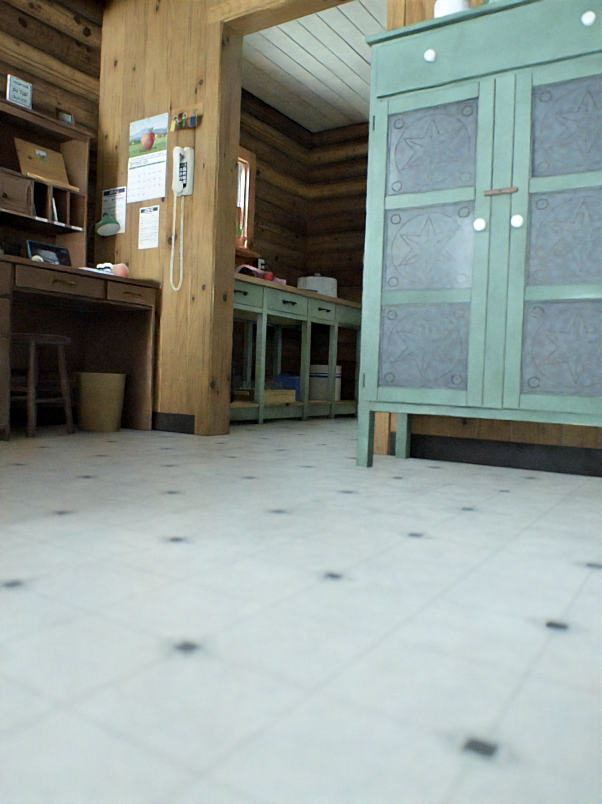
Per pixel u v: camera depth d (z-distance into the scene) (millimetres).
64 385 2968
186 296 3207
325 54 4080
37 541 1126
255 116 4825
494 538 1272
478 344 1986
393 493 1743
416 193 2091
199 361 3145
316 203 5401
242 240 4530
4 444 2502
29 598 845
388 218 2158
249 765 499
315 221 5410
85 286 2875
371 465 2253
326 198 5386
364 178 5164
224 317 3188
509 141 1922
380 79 2152
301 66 4259
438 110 2055
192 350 3190
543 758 519
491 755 522
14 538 1139
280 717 574
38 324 3287
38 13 3219
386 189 2160
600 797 469
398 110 2119
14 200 2907
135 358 3327
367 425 2222
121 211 3451
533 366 1908
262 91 4661
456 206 2029
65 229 3210
